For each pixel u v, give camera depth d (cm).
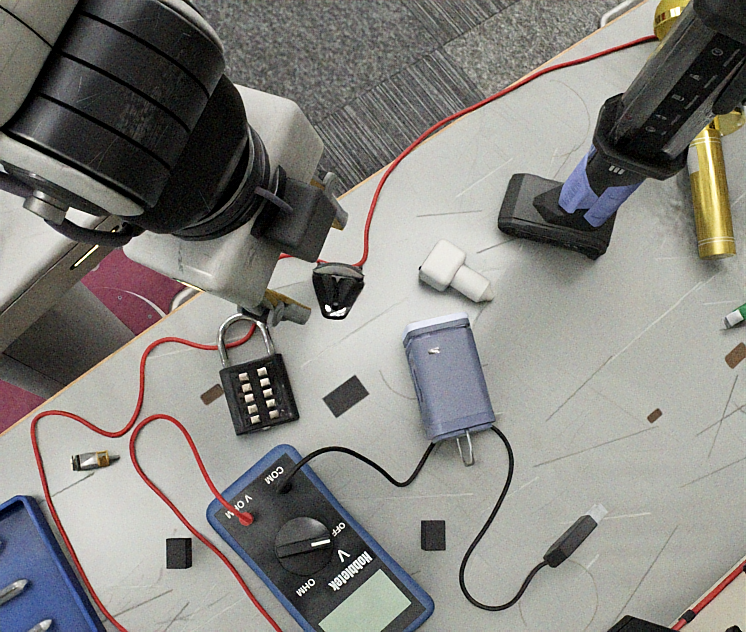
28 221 63.0
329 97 163.8
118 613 58.7
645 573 61.5
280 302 49.7
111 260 148.8
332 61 165.8
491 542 61.5
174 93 26.3
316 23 167.8
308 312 55.3
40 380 98.9
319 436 62.8
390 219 67.1
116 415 62.2
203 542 60.1
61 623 57.9
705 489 63.3
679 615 60.9
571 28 171.2
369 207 67.3
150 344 63.4
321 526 57.3
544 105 70.4
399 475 62.4
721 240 64.8
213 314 64.5
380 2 169.9
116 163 25.5
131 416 62.3
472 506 62.1
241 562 60.2
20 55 23.0
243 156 34.9
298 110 37.7
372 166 160.8
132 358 63.3
